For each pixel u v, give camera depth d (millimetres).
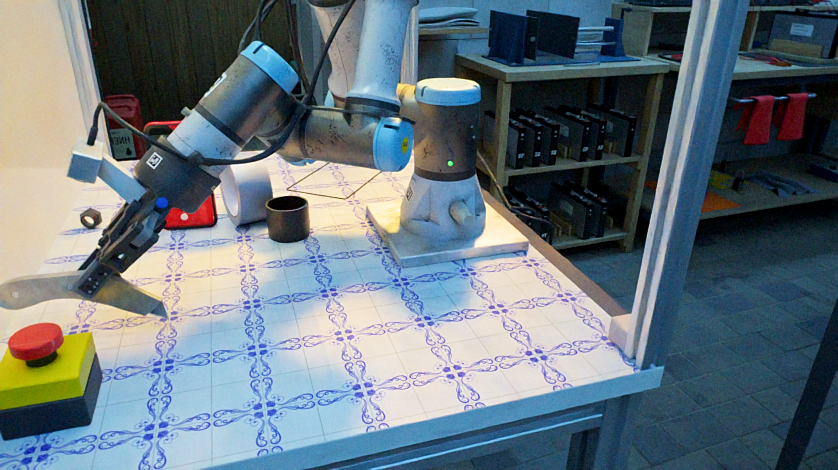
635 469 1535
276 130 633
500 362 593
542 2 2530
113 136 3529
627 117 2419
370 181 1071
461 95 753
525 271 768
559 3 2560
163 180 566
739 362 1956
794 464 1141
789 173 3083
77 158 520
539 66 2215
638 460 1563
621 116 2453
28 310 667
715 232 2907
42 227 785
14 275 671
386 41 622
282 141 618
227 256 795
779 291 2387
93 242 828
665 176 518
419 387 556
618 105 2884
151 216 565
